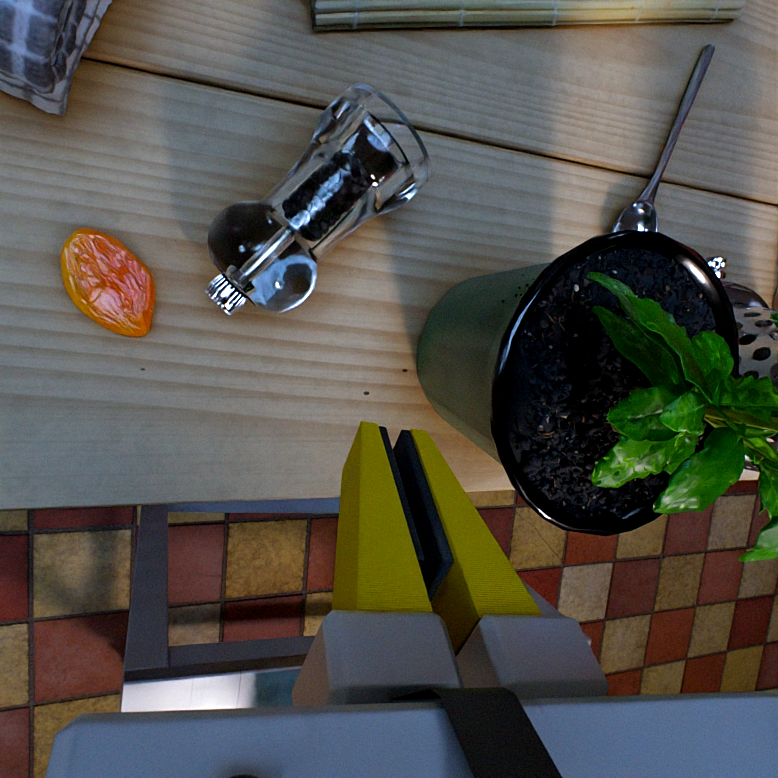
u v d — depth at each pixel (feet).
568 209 1.017
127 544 3.318
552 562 4.477
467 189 0.942
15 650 3.197
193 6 0.760
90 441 0.804
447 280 0.957
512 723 0.181
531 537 4.360
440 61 0.890
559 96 0.974
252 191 0.825
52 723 3.336
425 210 0.923
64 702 3.340
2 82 0.647
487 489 1.060
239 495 0.892
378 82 0.862
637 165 1.054
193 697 1.472
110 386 0.801
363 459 0.338
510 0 0.884
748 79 1.112
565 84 0.974
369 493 0.315
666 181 1.094
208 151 0.795
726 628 5.364
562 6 0.918
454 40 0.893
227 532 3.525
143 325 0.780
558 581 4.532
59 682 3.310
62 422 0.787
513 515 4.279
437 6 0.845
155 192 0.781
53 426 0.784
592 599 4.692
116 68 0.744
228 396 0.861
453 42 0.893
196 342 0.832
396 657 0.230
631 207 1.043
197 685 1.471
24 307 0.749
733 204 1.152
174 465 0.850
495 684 0.244
